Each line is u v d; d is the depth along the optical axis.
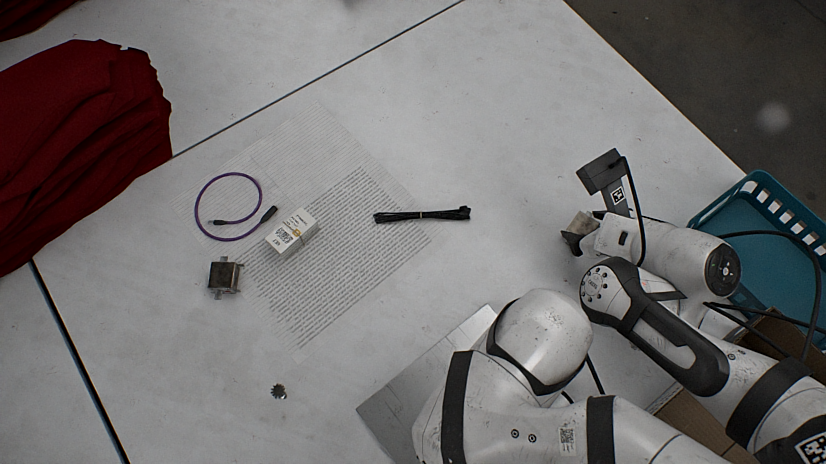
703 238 0.866
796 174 2.257
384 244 1.167
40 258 1.158
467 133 1.269
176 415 1.040
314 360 1.078
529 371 0.676
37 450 1.018
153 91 1.192
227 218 1.191
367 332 1.098
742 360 0.711
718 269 0.841
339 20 1.394
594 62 1.344
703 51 2.490
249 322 1.106
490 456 0.638
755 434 0.677
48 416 1.040
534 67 1.339
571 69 1.336
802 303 1.113
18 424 1.035
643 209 1.197
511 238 1.172
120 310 1.116
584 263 1.151
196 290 1.131
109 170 1.176
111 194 1.195
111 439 1.027
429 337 1.094
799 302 1.114
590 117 1.285
